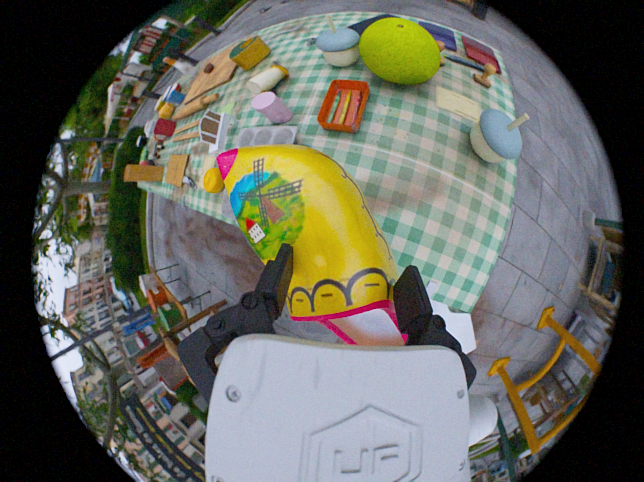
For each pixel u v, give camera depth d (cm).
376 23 7.2
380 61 13.4
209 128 23.3
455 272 24.9
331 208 9.3
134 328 81.8
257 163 8.6
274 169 8.6
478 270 23.2
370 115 23.2
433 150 21.6
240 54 18.5
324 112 24.0
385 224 27.1
